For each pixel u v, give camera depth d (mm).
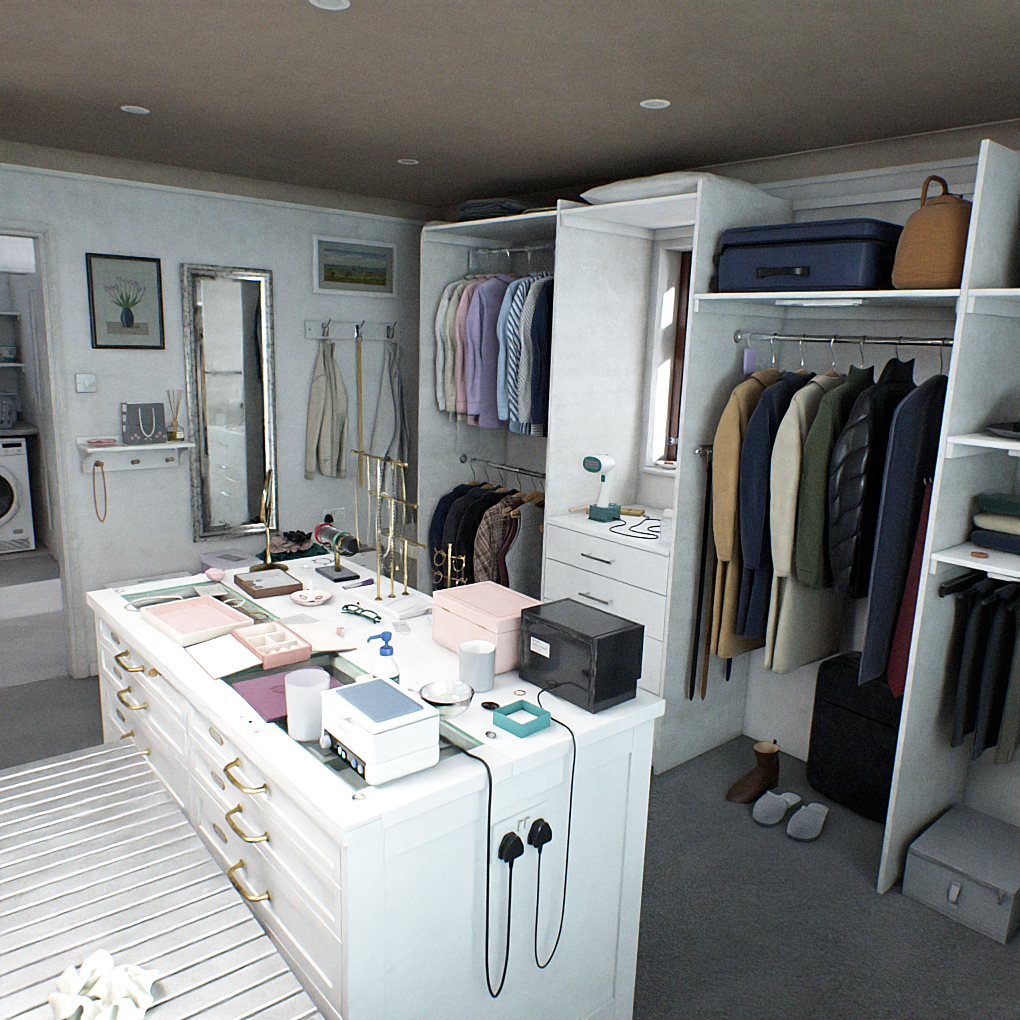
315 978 1516
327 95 2582
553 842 1715
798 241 2673
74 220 3689
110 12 1951
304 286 4441
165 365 4051
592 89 2422
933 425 2556
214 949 1342
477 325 3971
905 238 2412
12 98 2748
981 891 2478
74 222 3691
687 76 2273
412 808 1417
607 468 3536
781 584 2963
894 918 2542
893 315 2990
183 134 3184
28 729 3521
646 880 2679
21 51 2260
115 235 3807
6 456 5993
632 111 2641
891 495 2503
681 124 2779
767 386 3006
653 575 3227
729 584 3078
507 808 1606
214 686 1831
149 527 4139
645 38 1997
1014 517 2451
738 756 3504
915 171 2894
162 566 4215
